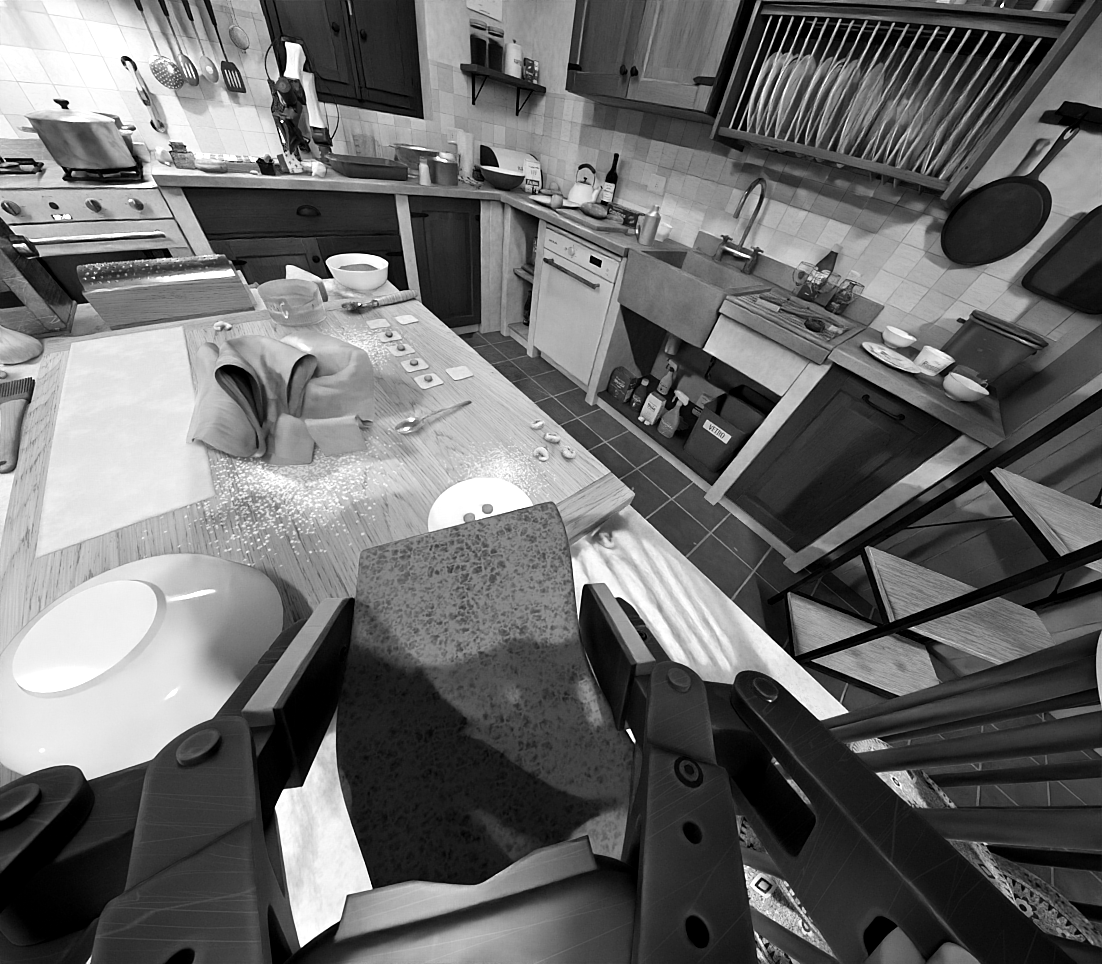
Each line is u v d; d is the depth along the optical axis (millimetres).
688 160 1613
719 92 1215
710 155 1535
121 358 441
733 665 339
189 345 489
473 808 70
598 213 1681
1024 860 173
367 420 411
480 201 1891
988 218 968
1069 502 668
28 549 262
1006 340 949
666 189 1753
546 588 96
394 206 1640
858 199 1229
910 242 1173
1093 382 764
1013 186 899
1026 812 77
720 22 1080
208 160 1162
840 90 1027
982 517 1036
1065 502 664
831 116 1026
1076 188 863
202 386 357
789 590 1268
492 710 79
